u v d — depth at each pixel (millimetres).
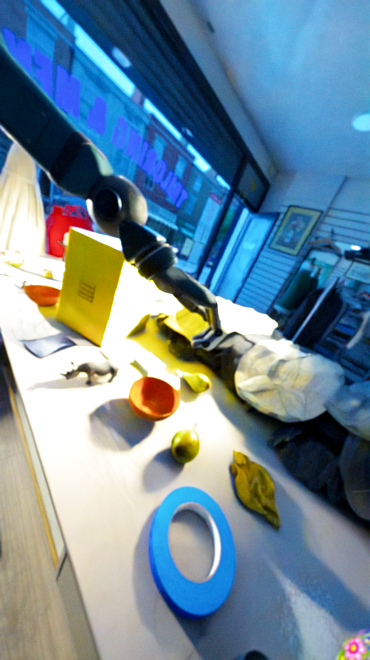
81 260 551
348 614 277
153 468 351
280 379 585
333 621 265
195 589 232
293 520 362
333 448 487
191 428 460
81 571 224
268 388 571
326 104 1788
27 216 1103
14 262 866
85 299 579
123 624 205
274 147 2643
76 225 1343
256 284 3389
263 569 285
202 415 510
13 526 753
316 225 2801
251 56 1655
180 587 229
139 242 250
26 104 206
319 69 1542
